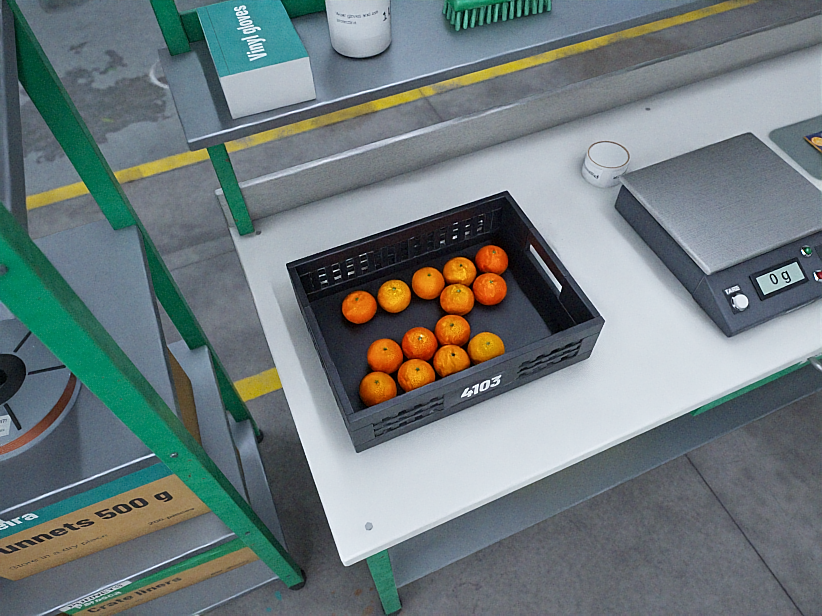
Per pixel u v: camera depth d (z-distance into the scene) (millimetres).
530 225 980
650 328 1000
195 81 799
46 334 550
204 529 1121
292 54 724
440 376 925
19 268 484
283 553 1362
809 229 999
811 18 1378
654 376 948
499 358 837
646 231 1076
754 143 1126
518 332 984
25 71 781
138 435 736
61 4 3351
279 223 1161
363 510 838
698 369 954
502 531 1396
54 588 1068
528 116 1251
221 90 786
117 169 2541
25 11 3317
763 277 984
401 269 1063
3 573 1034
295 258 1109
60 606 1051
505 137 1271
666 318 1011
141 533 1106
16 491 764
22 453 794
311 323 879
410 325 997
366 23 777
